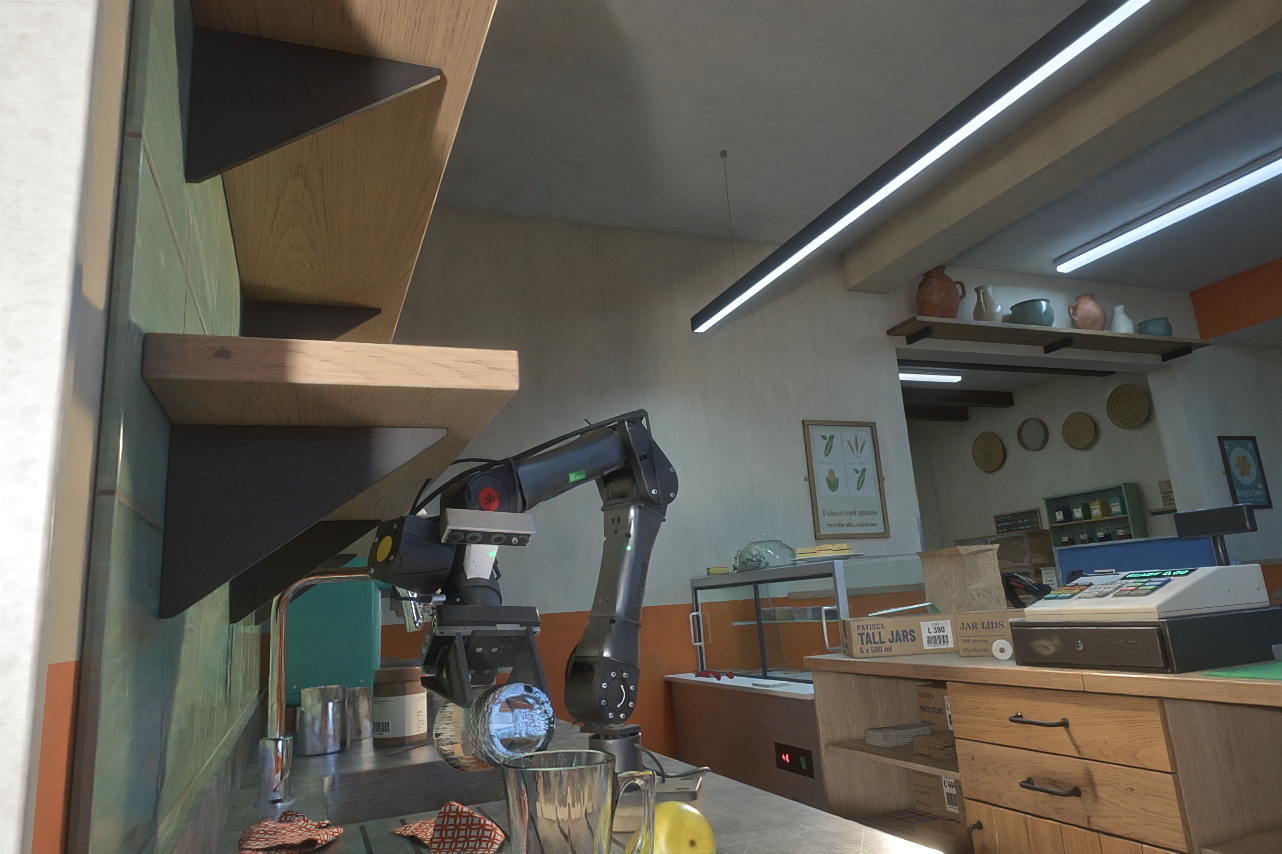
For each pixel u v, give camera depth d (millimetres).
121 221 441
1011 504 8690
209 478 568
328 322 1207
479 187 3807
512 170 3681
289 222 959
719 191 4002
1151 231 4618
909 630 2549
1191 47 2915
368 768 1325
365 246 1034
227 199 900
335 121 666
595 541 3852
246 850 869
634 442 1015
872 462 4539
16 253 316
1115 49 3127
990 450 8964
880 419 4642
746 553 3855
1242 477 5671
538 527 3767
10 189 321
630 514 1010
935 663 2206
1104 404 7700
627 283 4243
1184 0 2884
